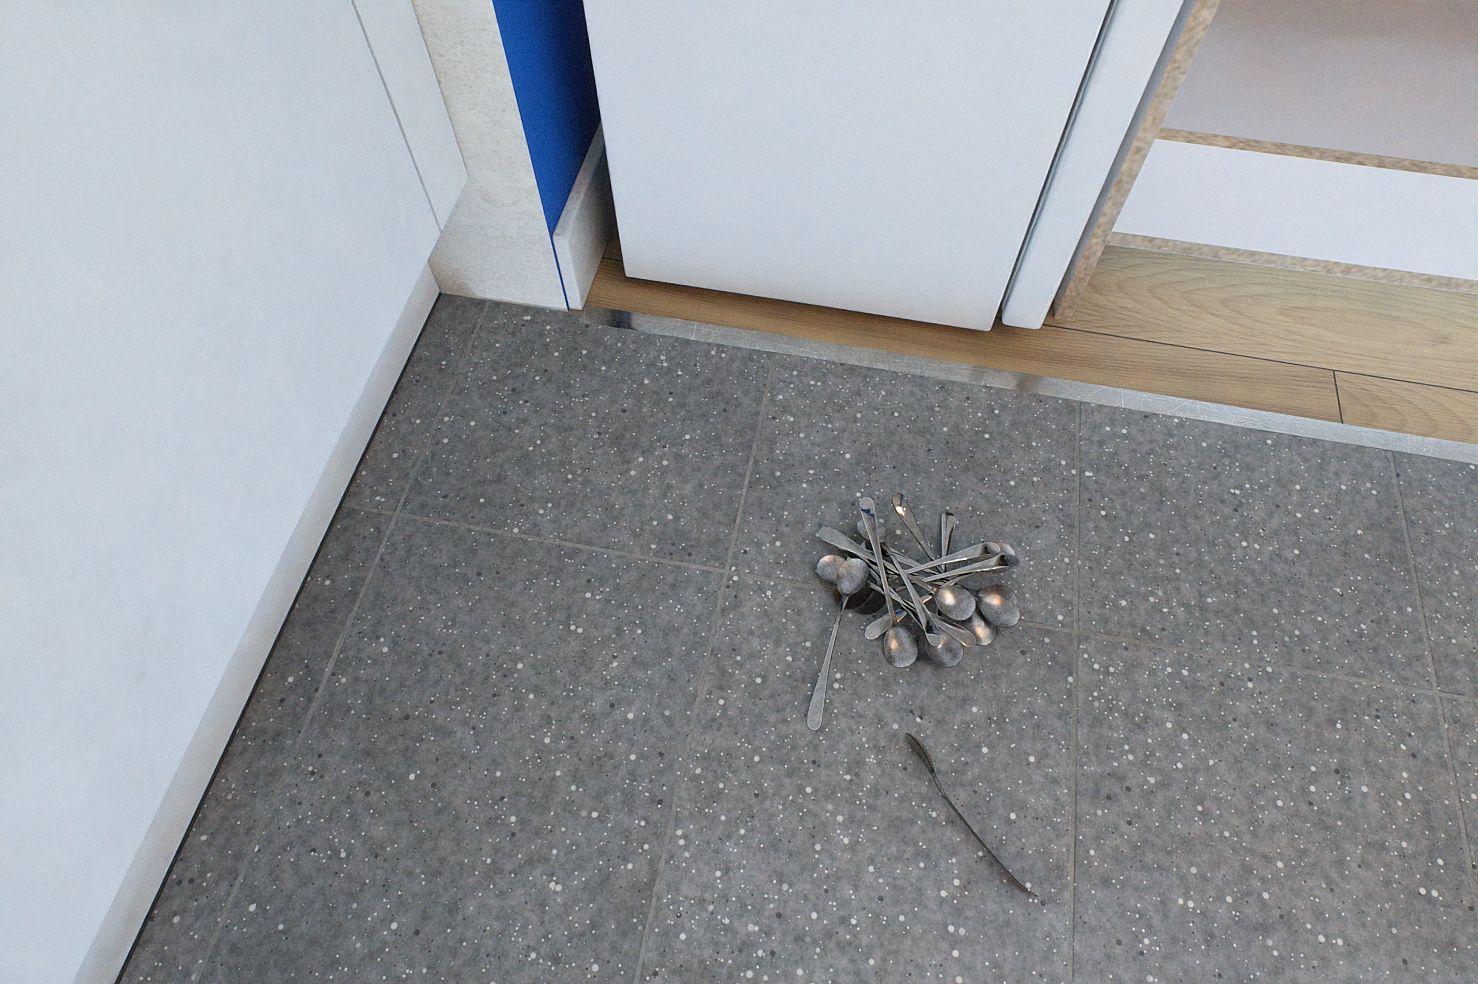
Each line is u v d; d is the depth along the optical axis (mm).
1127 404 874
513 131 726
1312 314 938
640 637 745
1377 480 839
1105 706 726
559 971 622
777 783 690
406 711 709
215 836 659
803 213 799
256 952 622
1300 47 961
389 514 795
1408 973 634
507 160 754
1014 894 654
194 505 504
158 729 504
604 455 830
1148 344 912
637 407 858
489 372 874
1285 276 964
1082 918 647
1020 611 765
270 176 521
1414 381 898
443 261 880
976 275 826
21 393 385
